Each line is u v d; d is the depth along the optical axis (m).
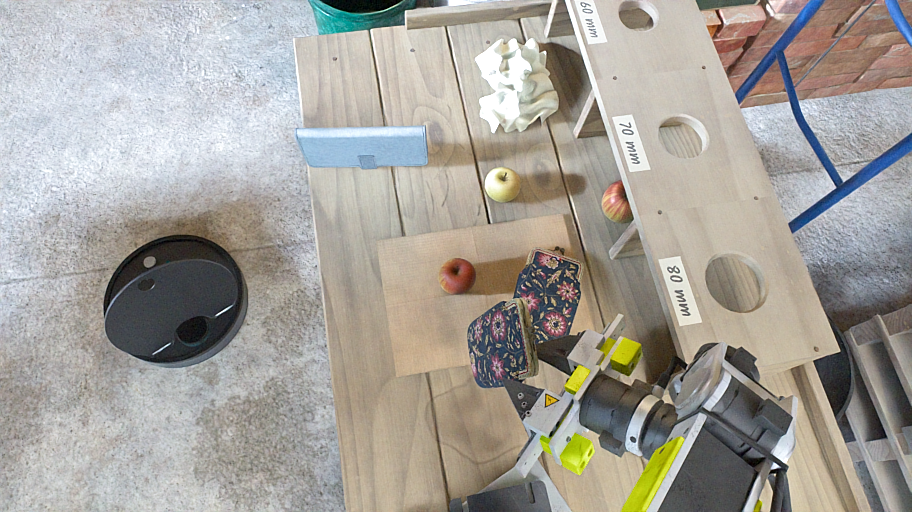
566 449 0.622
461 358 0.908
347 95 1.071
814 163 2.029
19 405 1.604
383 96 1.074
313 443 1.613
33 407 1.605
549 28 1.118
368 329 0.920
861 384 1.646
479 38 1.133
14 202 1.810
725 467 0.468
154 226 1.809
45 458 1.562
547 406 0.633
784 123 2.081
